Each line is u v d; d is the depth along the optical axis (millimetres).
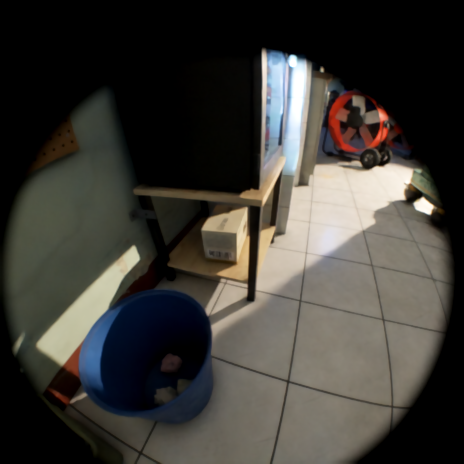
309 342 624
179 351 617
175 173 517
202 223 999
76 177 432
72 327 504
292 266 883
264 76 323
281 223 1035
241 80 330
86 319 545
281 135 654
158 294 456
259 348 621
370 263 870
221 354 613
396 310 680
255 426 468
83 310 531
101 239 545
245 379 556
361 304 714
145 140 478
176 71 347
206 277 862
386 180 1667
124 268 653
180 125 427
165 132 449
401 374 517
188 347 595
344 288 775
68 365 504
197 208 1045
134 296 448
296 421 469
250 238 563
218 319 705
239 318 704
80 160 428
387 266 850
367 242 986
